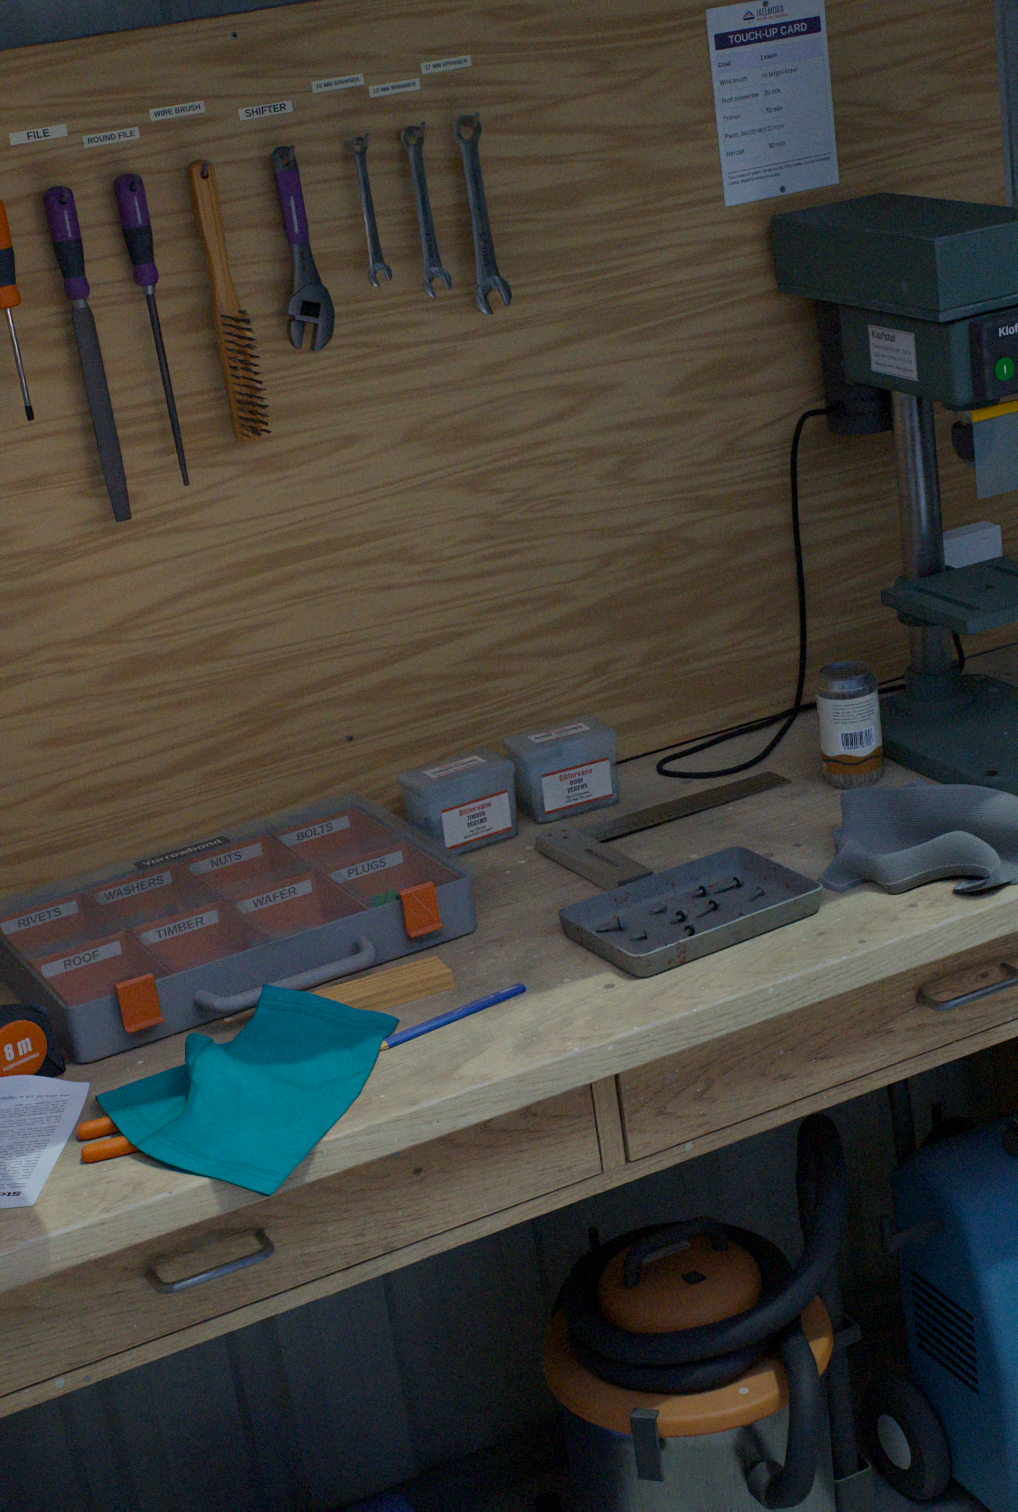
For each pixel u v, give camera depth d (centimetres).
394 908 238.6
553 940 240.1
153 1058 226.9
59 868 255.7
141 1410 283.2
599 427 270.6
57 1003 227.1
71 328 241.6
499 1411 306.3
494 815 263.3
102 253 241.0
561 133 259.5
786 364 279.2
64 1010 225.6
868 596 292.6
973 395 251.1
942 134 280.5
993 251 247.0
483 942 241.7
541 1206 228.2
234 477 253.2
